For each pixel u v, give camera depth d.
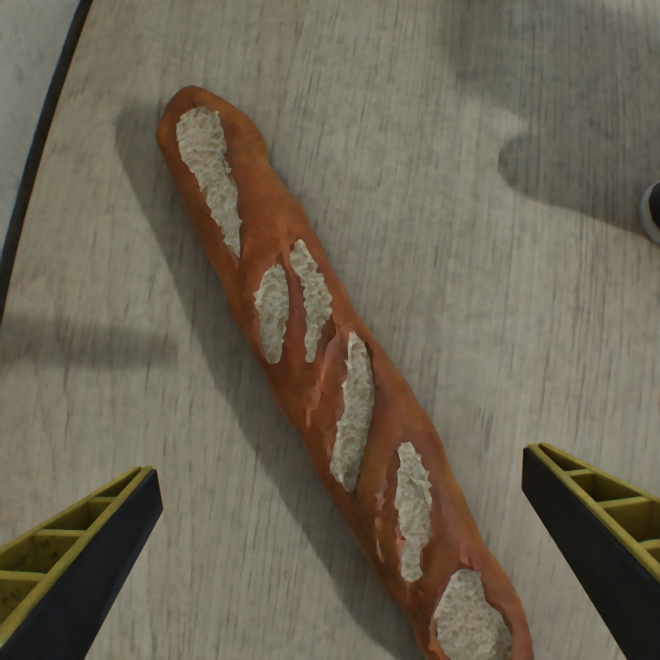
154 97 0.217
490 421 0.188
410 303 0.196
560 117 0.200
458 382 0.191
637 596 0.060
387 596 0.183
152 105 0.216
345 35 0.213
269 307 0.174
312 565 0.186
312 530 0.188
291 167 0.207
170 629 0.187
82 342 0.205
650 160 0.195
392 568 0.161
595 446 0.183
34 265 0.211
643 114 0.198
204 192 0.184
